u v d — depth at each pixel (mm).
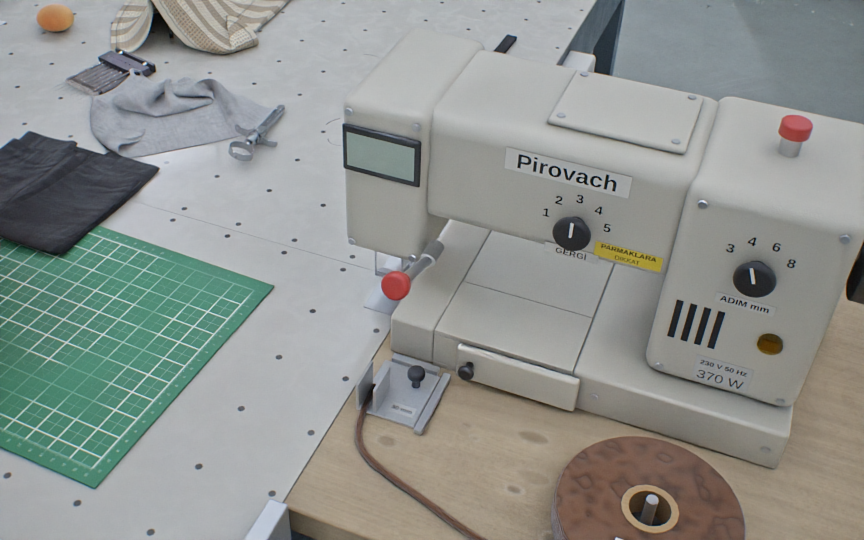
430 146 855
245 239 1121
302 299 1044
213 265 1078
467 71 900
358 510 836
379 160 867
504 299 980
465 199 876
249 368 962
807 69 3160
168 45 1483
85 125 1300
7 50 1455
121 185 1177
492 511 840
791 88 3058
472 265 1021
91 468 858
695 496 814
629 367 911
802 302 793
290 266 1086
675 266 822
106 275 1060
